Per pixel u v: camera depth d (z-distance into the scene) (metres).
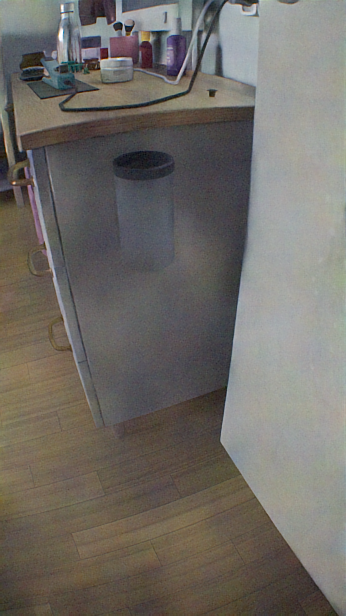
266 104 0.430
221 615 0.594
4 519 0.746
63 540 0.724
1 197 2.097
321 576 0.599
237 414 0.783
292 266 0.485
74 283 0.605
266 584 0.647
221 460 0.897
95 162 0.504
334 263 0.412
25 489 0.816
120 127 0.477
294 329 0.519
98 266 0.605
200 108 0.503
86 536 0.737
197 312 0.754
